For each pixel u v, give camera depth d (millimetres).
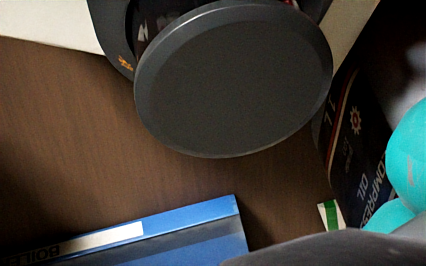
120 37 252
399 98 345
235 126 236
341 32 333
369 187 363
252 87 227
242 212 498
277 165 474
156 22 226
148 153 445
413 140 113
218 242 487
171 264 493
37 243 479
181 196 476
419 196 112
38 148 426
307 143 467
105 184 455
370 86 363
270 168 475
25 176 438
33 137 420
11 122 410
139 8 237
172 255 487
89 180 451
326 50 225
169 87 220
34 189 447
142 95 222
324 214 511
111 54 261
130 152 442
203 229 476
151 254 482
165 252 484
